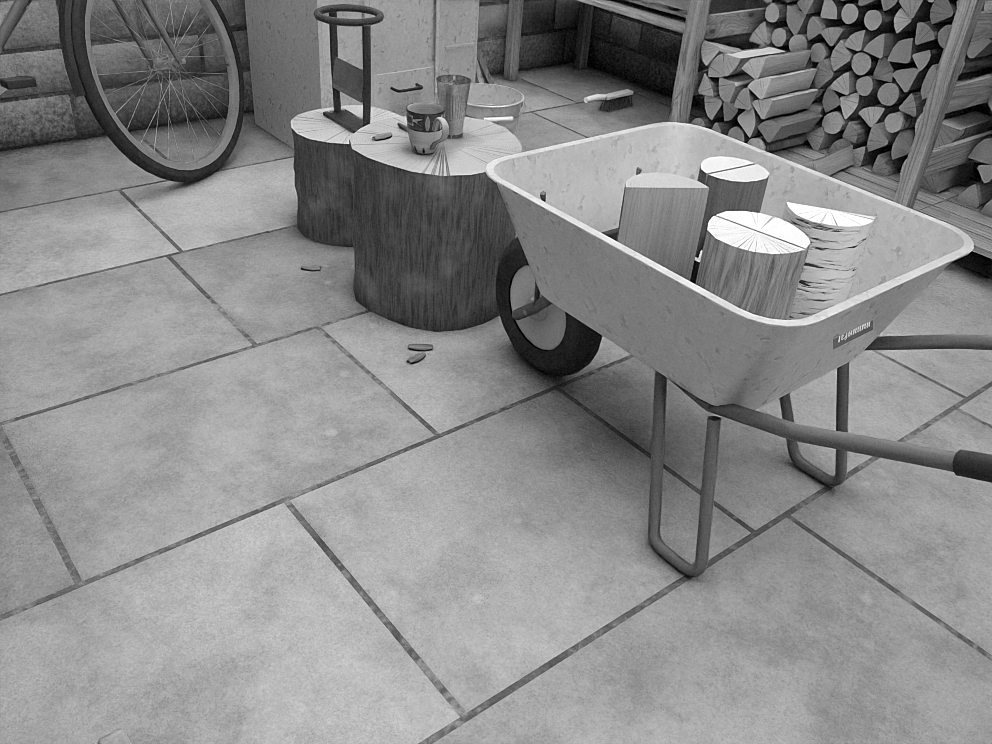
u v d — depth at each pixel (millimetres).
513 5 3821
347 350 2091
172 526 1579
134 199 2704
